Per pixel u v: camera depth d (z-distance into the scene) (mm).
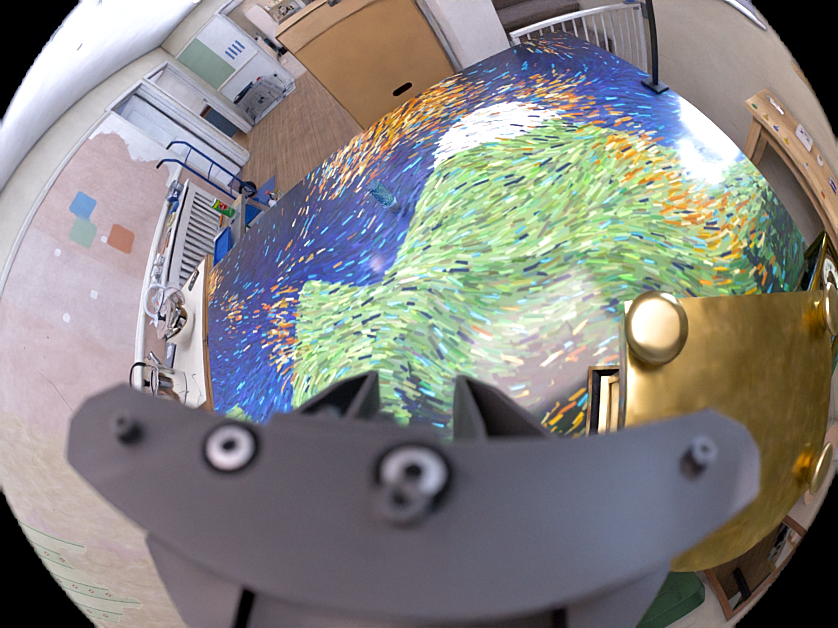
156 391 932
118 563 389
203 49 2546
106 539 427
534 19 1059
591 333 428
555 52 626
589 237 469
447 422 490
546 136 562
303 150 2638
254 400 720
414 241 631
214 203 1666
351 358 615
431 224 624
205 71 2893
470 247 568
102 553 345
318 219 804
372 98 1012
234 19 5016
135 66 1533
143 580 442
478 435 59
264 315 793
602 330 420
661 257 397
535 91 612
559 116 561
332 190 818
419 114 764
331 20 672
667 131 427
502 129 619
